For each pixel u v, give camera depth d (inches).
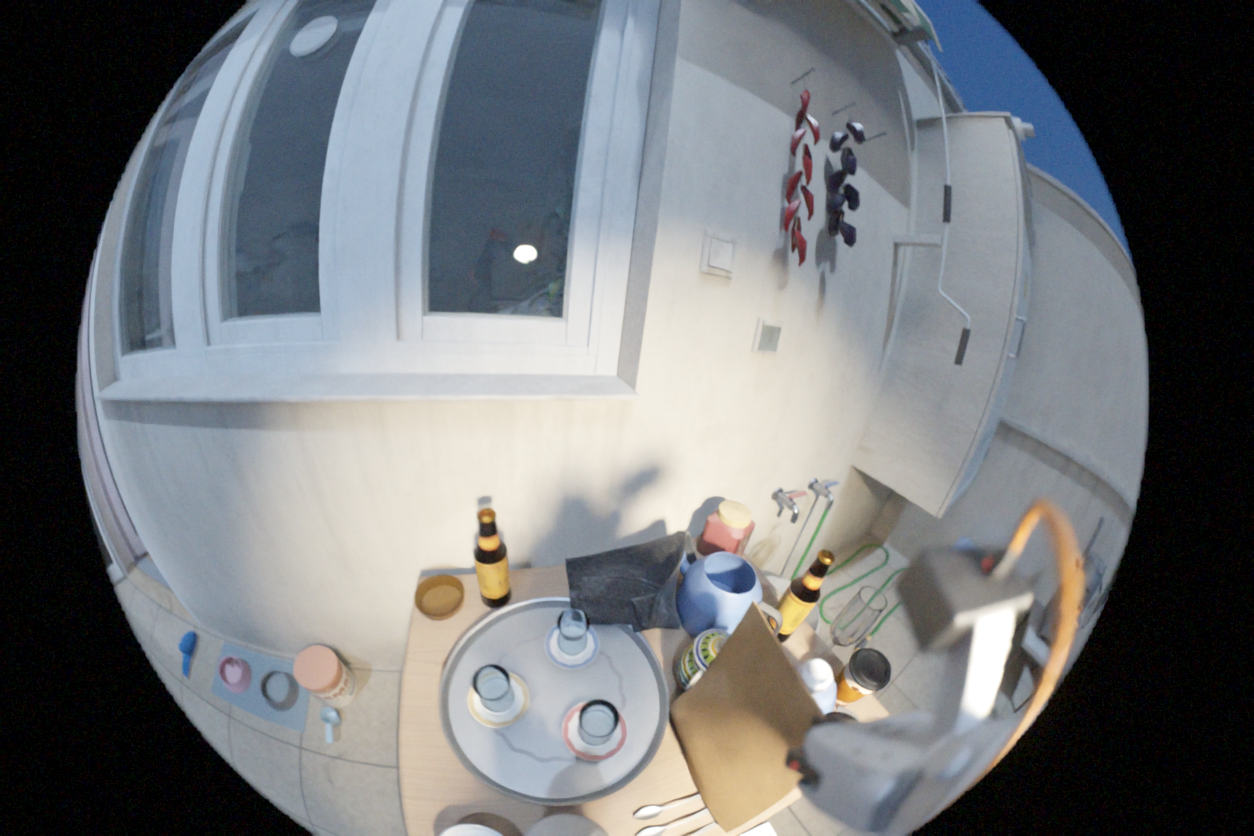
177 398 10.11
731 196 20.50
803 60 17.38
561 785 8.85
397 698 22.47
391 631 24.25
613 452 24.95
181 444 11.52
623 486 26.61
